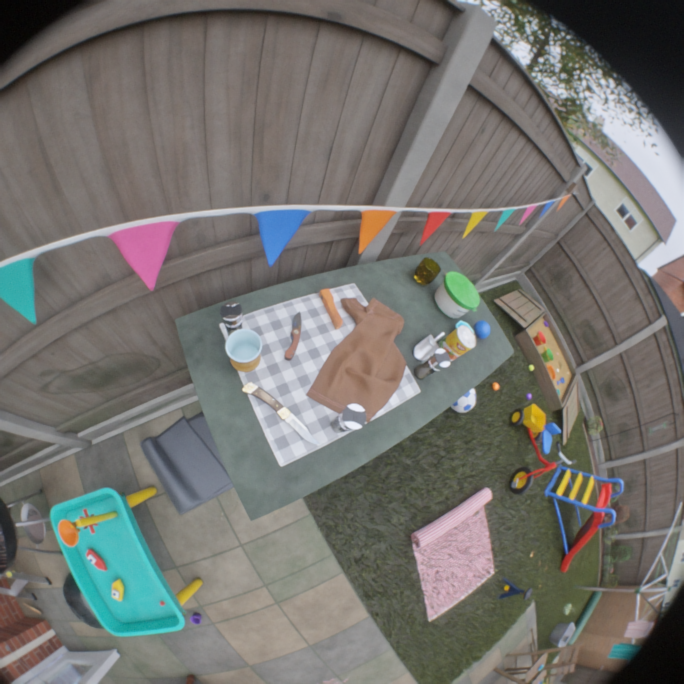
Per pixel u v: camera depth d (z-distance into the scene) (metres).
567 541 1.362
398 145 0.467
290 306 0.690
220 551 1.137
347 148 0.452
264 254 0.716
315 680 0.810
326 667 0.874
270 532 1.230
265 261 0.748
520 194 0.820
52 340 0.476
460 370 0.719
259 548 1.183
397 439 0.605
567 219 1.380
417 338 0.729
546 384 1.906
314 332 0.673
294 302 0.697
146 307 0.653
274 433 0.563
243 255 0.651
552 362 2.063
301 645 0.946
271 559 1.168
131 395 1.019
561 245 1.788
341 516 1.322
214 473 1.293
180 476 1.227
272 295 0.696
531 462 1.660
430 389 0.673
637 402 1.168
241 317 0.544
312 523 1.283
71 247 0.339
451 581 1.208
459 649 0.932
